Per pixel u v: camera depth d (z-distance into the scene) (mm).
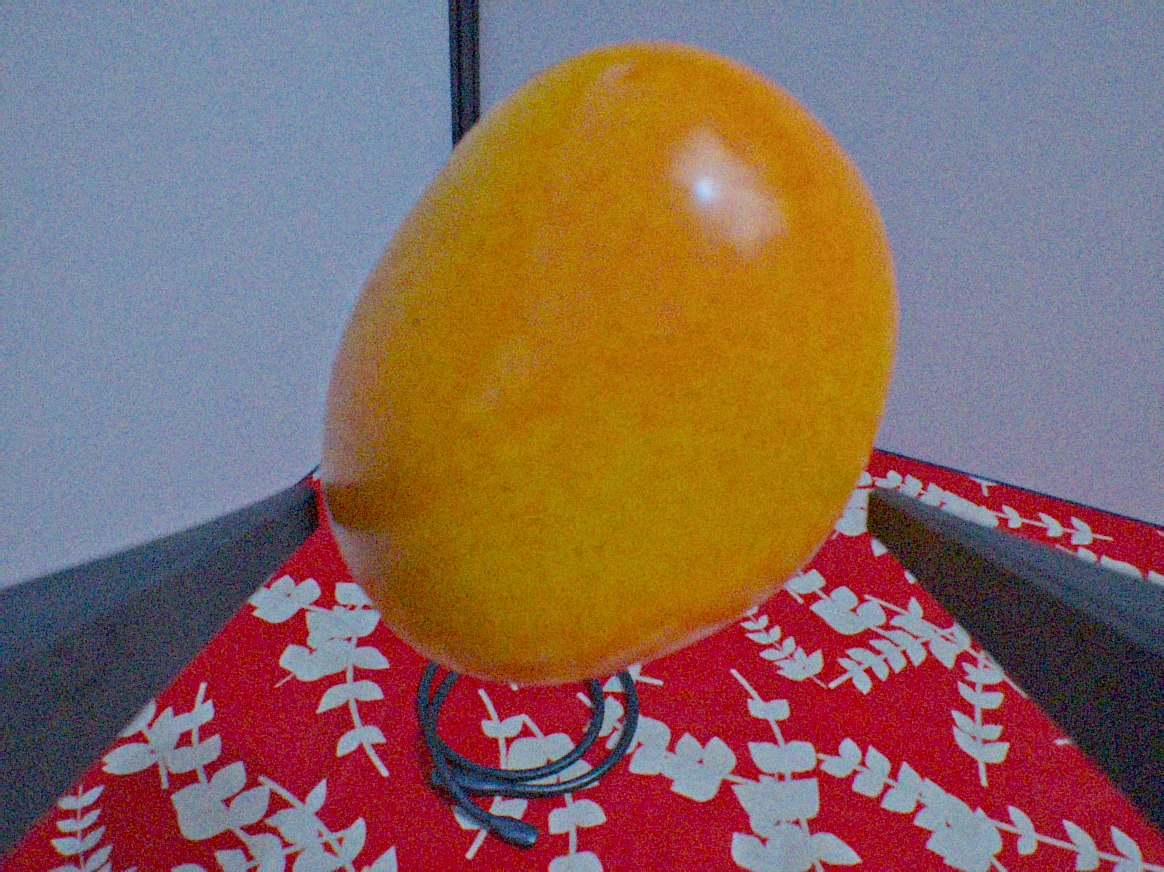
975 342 676
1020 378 676
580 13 662
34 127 387
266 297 575
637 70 100
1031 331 653
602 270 93
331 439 117
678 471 100
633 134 95
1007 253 630
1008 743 506
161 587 82
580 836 441
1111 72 543
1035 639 79
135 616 77
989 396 695
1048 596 77
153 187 461
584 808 455
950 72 581
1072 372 657
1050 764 495
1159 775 61
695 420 98
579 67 104
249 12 489
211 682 507
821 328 101
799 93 629
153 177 459
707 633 130
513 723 497
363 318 111
